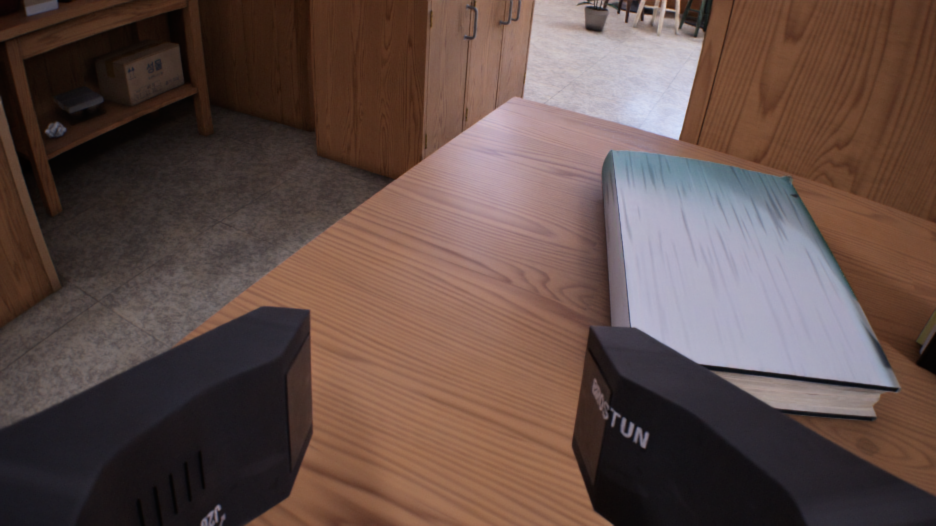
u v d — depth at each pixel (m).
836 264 0.304
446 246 0.335
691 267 0.290
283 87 2.203
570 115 0.516
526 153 0.444
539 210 0.376
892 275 0.347
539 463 0.221
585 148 0.460
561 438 0.231
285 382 0.086
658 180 0.360
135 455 0.059
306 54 2.072
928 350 0.269
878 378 0.233
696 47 3.941
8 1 1.419
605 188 0.372
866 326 0.262
